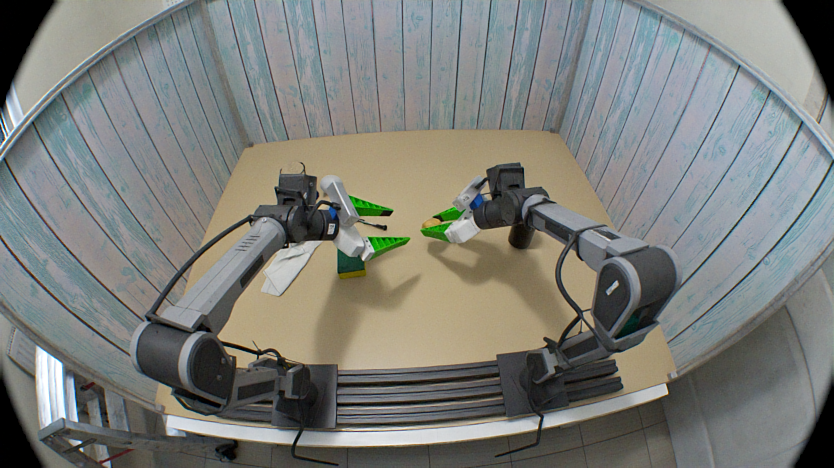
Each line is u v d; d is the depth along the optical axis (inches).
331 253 35.26
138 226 24.64
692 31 18.79
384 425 24.32
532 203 19.87
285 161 45.85
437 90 45.12
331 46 38.58
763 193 15.86
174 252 30.46
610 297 12.34
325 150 47.23
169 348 9.49
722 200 20.34
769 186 15.18
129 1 42.99
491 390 25.00
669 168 26.76
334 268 34.03
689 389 41.80
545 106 47.56
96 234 19.08
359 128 49.24
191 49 30.69
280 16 34.25
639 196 32.19
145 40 22.18
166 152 28.73
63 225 15.38
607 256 13.12
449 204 39.87
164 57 25.92
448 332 29.62
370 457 46.21
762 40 21.60
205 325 11.49
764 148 15.11
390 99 45.79
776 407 22.80
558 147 48.24
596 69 36.70
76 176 16.55
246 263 14.62
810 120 9.66
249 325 29.63
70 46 35.29
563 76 43.37
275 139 49.02
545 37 38.67
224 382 11.35
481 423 24.50
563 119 48.45
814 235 11.13
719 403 34.38
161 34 24.44
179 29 27.38
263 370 17.21
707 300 22.41
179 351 9.46
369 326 29.98
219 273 13.46
